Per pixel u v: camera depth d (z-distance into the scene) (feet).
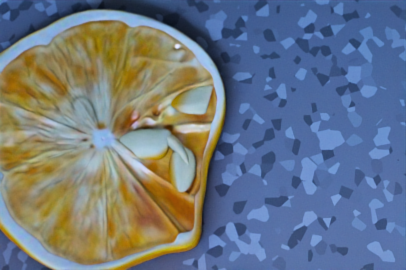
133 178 0.586
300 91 0.626
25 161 0.582
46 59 0.596
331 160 0.618
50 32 0.598
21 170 0.580
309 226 0.606
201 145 0.601
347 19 0.641
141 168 0.591
